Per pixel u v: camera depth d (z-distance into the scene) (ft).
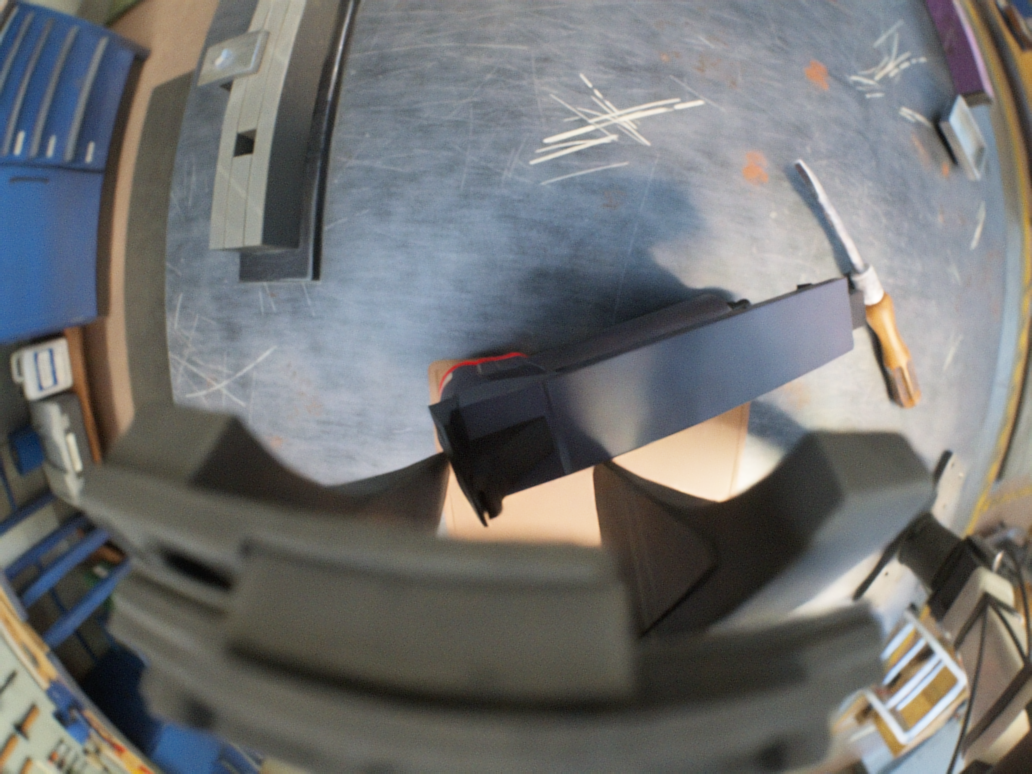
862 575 0.946
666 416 0.431
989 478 3.718
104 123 2.198
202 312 0.764
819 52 0.556
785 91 0.604
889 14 0.449
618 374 0.413
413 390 0.802
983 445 3.538
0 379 2.272
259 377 0.802
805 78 0.587
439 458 0.436
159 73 2.489
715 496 0.849
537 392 0.406
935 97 0.518
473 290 0.749
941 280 0.687
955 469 0.803
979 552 0.534
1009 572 2.825
